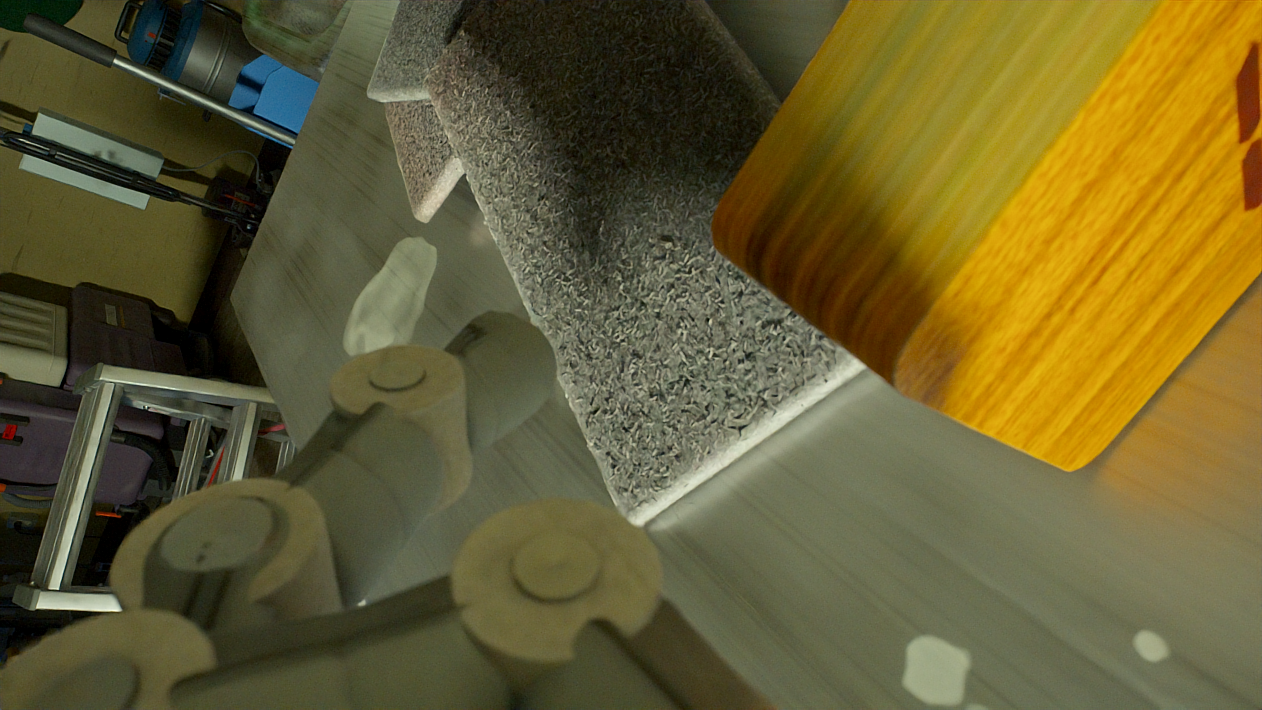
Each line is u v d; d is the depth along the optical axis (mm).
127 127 3268
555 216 188
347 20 434
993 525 118
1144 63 63
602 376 174
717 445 152
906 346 69
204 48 2932
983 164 68
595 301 178
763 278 86
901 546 128
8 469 2502
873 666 126
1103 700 103
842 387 144
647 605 50
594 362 176
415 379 88
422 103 284
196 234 3584
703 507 160
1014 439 92
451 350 99
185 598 59
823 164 81
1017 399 86
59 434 2542
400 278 296
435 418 86
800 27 175
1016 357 80
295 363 354
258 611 60
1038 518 114
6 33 2937
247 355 3259
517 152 199
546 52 193
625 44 177
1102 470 110
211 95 3038
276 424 1822
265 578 62
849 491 137
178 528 65
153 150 3011
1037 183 65
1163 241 82
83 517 1324
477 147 210
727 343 153
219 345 3606
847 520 136
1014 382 83
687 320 160
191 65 2930
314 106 438
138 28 2867
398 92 285
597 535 56
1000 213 65
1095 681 104
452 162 256
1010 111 67
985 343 76
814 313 79
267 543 65
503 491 212
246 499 69
